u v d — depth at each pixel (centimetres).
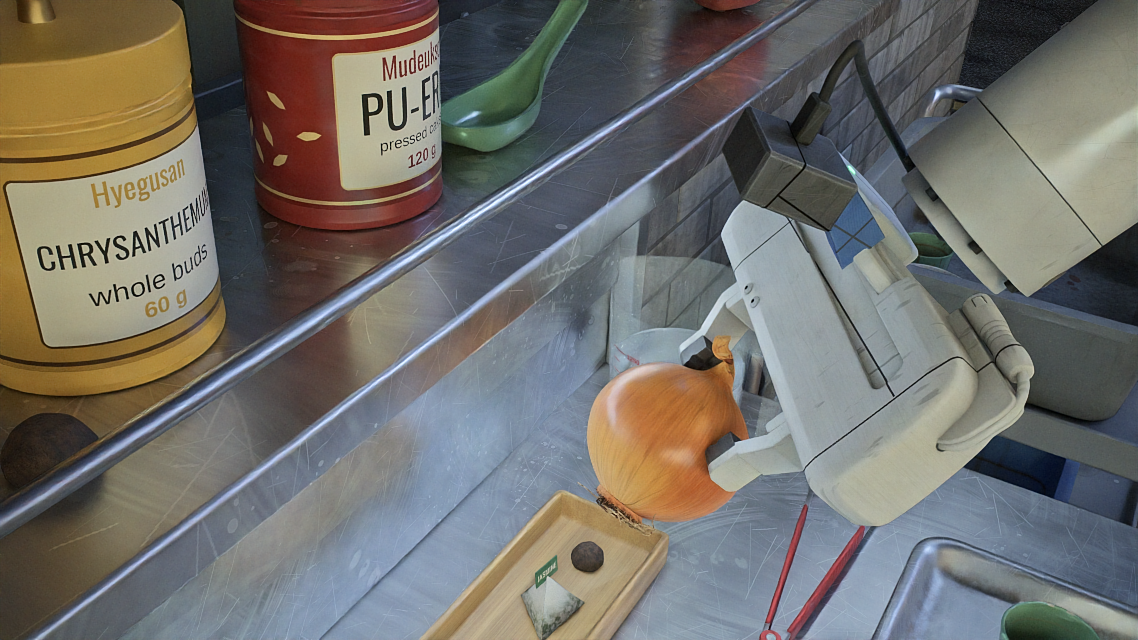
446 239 39.7
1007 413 39.2
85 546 30.2
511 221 48.0
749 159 43.1
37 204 32.3
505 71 57.9
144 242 34.5
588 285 102.4
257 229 46.4
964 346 42.2
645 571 85.0
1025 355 40.1
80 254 33.5
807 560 90.6
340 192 45.6
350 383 37.2
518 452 101.0
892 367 42.7
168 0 35.8
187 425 34.9
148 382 36.8
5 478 32.1
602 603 84.8
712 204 146.6
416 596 85.5
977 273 44.3
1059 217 42.1
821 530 93.8
